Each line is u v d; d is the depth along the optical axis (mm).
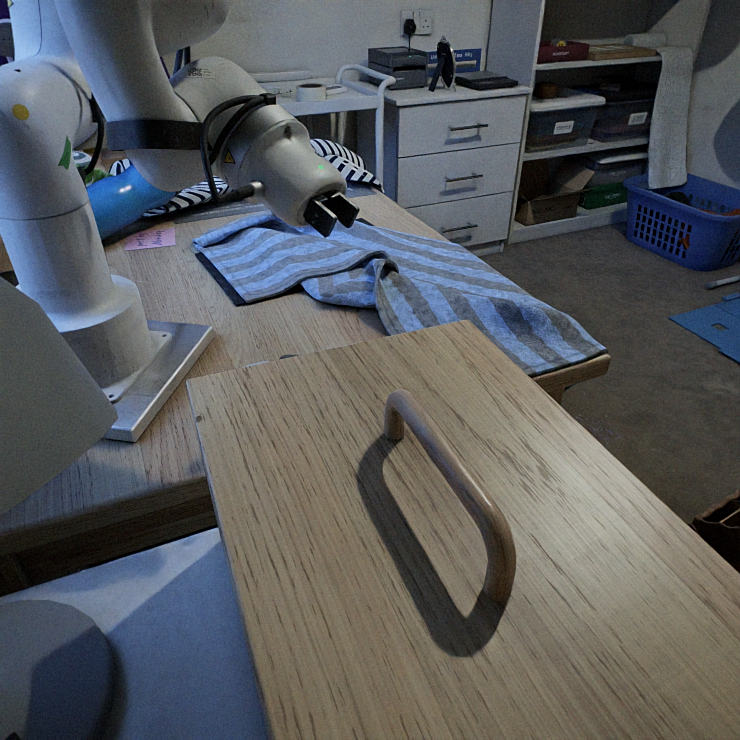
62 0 392
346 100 1989
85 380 146
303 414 352
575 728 209
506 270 2571
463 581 258
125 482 512
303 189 446
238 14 2161
